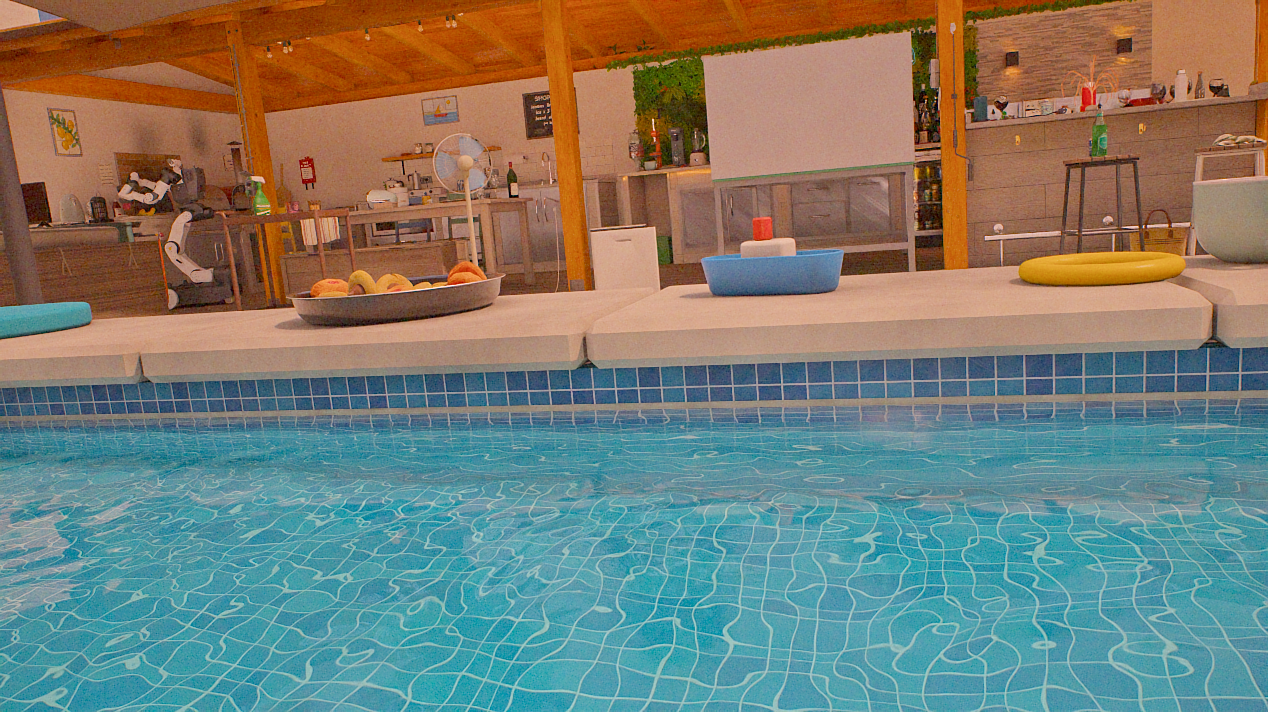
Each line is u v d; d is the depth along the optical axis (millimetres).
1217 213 924
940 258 6897
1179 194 5430
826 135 5714
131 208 9163
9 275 4741
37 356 1113
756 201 7735
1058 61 8291
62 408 1149
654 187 9337
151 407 1110
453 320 1033
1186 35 8002
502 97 9834
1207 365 784
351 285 1057
